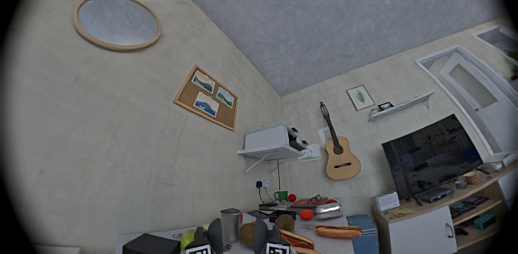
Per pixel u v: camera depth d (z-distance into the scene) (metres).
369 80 1.204
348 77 1.429
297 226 0.303
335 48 1.161
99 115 0.163
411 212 0.260
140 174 0.225
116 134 0.199
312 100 1.635
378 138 0.890
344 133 1.159
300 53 1.269
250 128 0.889
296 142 0.609
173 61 0.461
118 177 0.165
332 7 0.750
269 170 0.898
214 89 0.670
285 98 1.963
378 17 0.700
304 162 1.278
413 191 0.371
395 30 0.748
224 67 0.851
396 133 0.776
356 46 1.085
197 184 0.384
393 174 0.543
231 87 0.851
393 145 0.642
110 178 0.144
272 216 0.375
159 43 0.397
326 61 1.347
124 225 0.113
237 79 0.967
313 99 1.633
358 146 0.996
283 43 1.160
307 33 1.036
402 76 0.899
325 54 1.254
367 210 0.626
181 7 0.558
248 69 1.248
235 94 0.868
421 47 0.745
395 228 0.266
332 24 0.907
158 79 0.377
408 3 0.425
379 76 1.125
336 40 1.065
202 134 0.507
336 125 1.262
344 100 1.333
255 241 0.060
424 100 0.630
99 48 0.160
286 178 1.135
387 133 0.843
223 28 0.974
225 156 0.579
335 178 0.882
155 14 0.348
